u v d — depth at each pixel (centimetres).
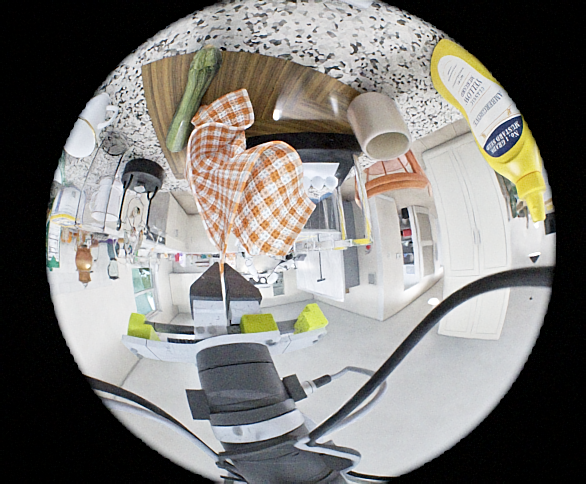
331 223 277.9
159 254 217.2
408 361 113.4
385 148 15.8
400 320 224.0
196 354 6.7
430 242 338.3
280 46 6.2
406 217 375.1
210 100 11.5
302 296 453.5
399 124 10.2
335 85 11.8
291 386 7.1
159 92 6.4
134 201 82.8
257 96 12.9
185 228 268.5
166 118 11.1
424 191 244.2
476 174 71.7
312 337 11.6
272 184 16.8
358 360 144.1
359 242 19.7
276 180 16.7
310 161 23.6
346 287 276.6
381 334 194.7
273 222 19.2
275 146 14.7
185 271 321.1
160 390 56.8
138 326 5.5
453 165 93.9
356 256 296.0
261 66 8.5
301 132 20.6
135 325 5.4
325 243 19.6
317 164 24.5
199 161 20.1
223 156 21.1
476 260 81.0
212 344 6.7
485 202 68.6
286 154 15.9
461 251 97.5
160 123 11.3
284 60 8.1
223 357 6.3
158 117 10.1
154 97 6.6
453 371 61.7
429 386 63.0
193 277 304.4
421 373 85.5
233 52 5.8
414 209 329.6
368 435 38.4
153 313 180.4
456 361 71.7
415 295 305.2
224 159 21.1
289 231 20.0
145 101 6.2
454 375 55.9
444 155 100.3
